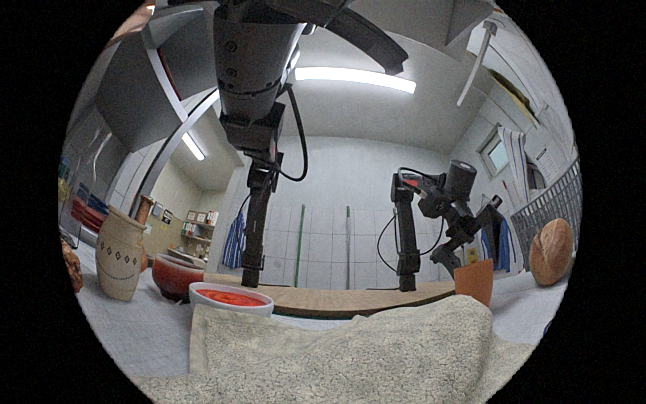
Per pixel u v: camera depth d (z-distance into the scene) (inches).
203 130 68.03
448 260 6.66
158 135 10.85
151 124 9.01
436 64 30.99
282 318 6.99
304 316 9.68
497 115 27.82
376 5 5.18
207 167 101.13
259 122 5.72
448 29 4.38
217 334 2.44
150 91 5.52
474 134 47.44
